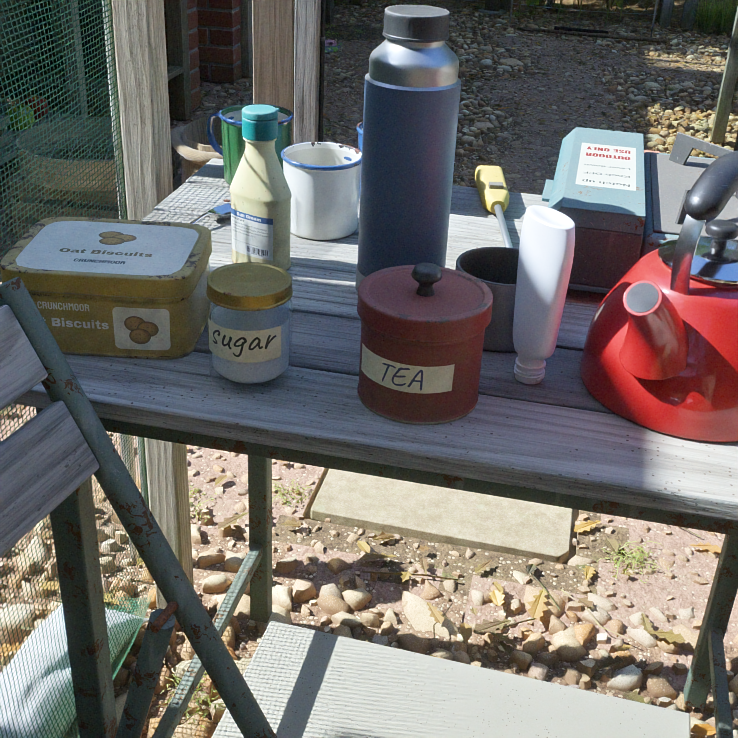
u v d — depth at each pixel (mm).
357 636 1561
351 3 6389
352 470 772
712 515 686
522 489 746
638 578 1689
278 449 778
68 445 697
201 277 840
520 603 1626
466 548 1737
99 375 788
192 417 745
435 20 809
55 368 699
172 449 1400
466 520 1793
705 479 698
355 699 1383
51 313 797
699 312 721
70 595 896
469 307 724
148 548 741
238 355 754
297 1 2097
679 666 1522
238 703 783
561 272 740
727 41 5811
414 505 1824
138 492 739
